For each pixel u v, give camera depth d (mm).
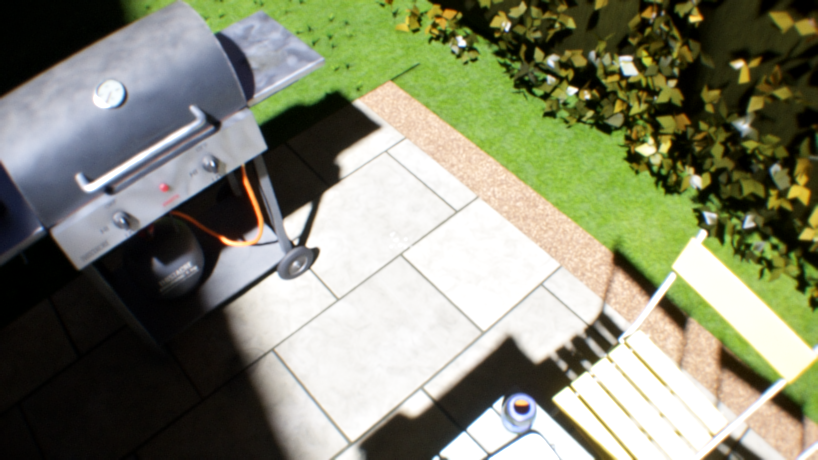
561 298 2269
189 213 2535
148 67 1463
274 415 2027
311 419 2019
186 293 2139
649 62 2208
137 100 1449
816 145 1770
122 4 3509
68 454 1929
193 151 1577
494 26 2711
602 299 2270
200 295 2163
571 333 2184
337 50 3137
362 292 2300
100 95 1406
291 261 2229
